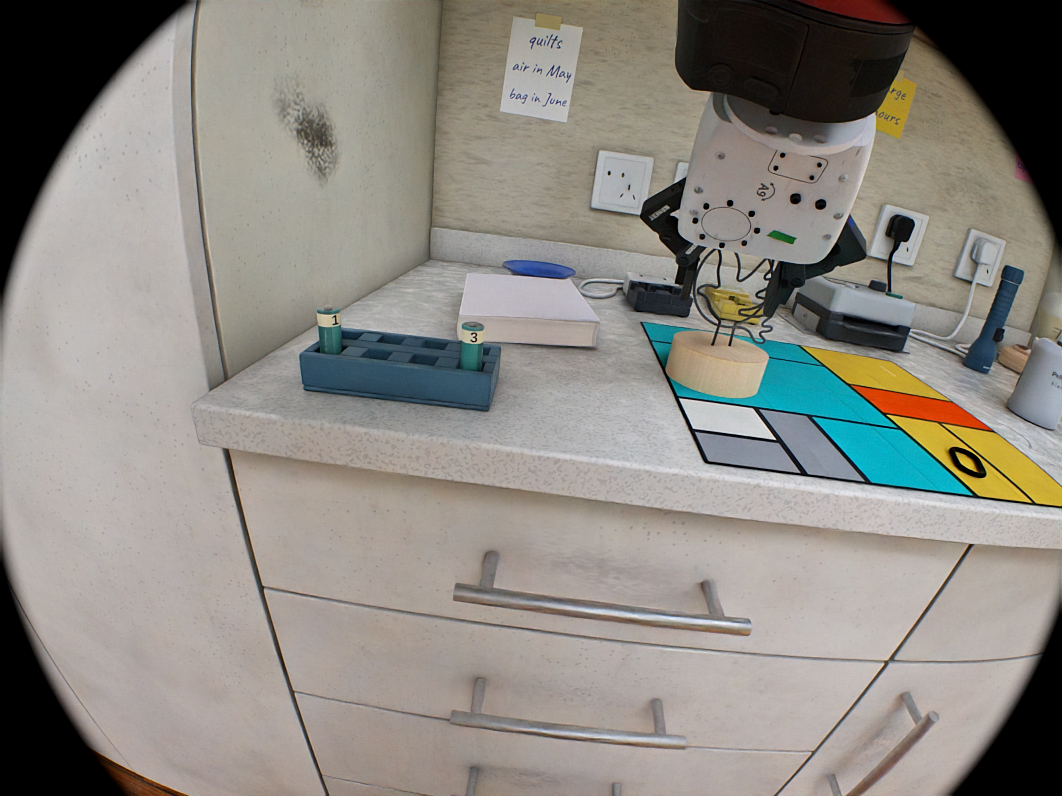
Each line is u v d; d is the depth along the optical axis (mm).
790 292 348
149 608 416
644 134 676
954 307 751
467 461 281
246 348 331
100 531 373
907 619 356
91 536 378
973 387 522
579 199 726
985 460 336
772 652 379
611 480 280
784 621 362
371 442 279
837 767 469
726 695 410
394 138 542
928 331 763
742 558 334
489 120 681
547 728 381
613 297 670
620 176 699
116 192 241
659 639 378
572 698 423
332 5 346
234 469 328
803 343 577
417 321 467
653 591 354
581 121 674
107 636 452
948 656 377
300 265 387
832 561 331
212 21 224
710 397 377
